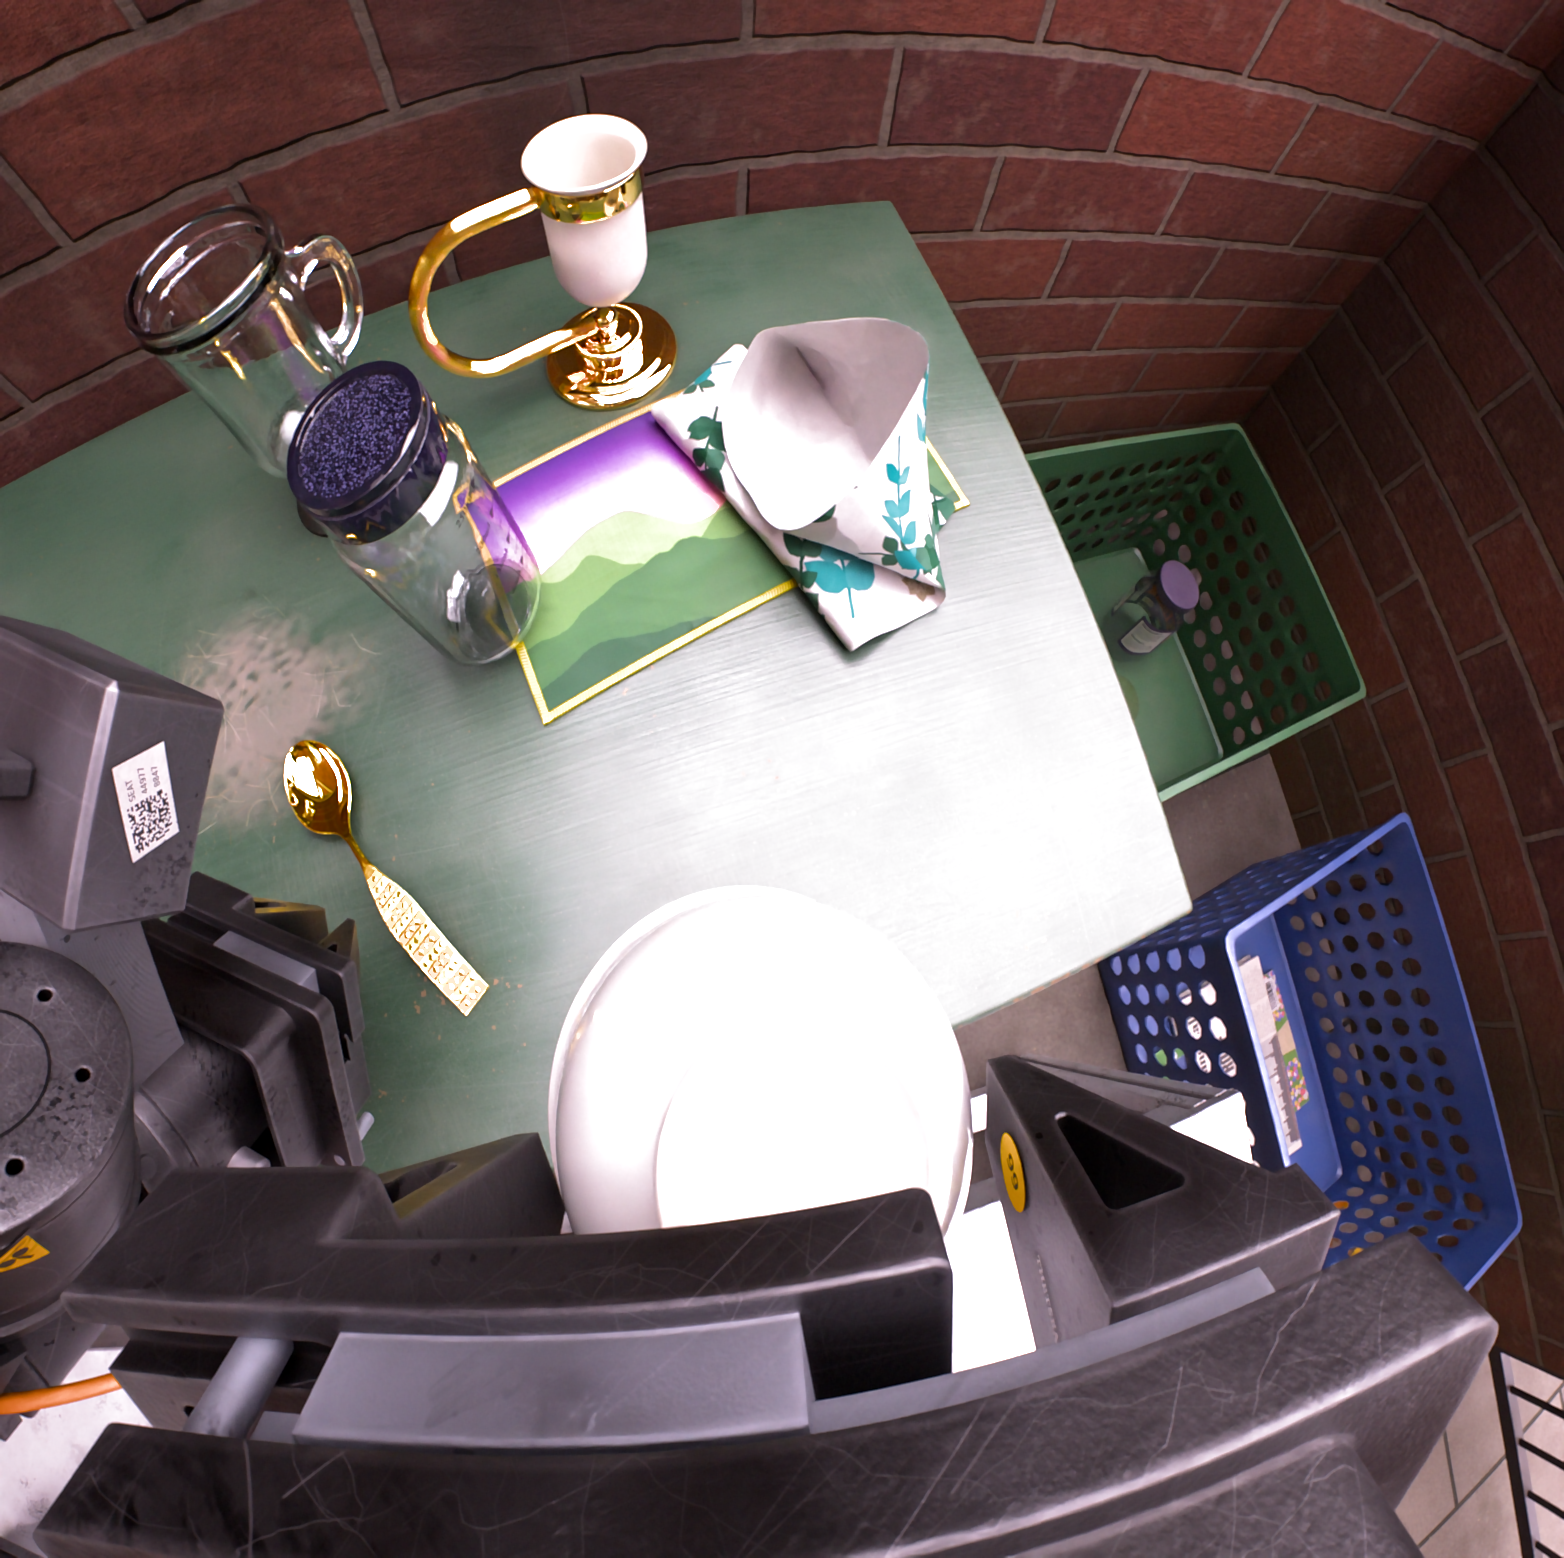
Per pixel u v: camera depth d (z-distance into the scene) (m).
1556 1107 0.576
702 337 0.362
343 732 0.296
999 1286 0.398
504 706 0.305
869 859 0.304
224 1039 0.149
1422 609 0.666
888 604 0.326
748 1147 0.085
